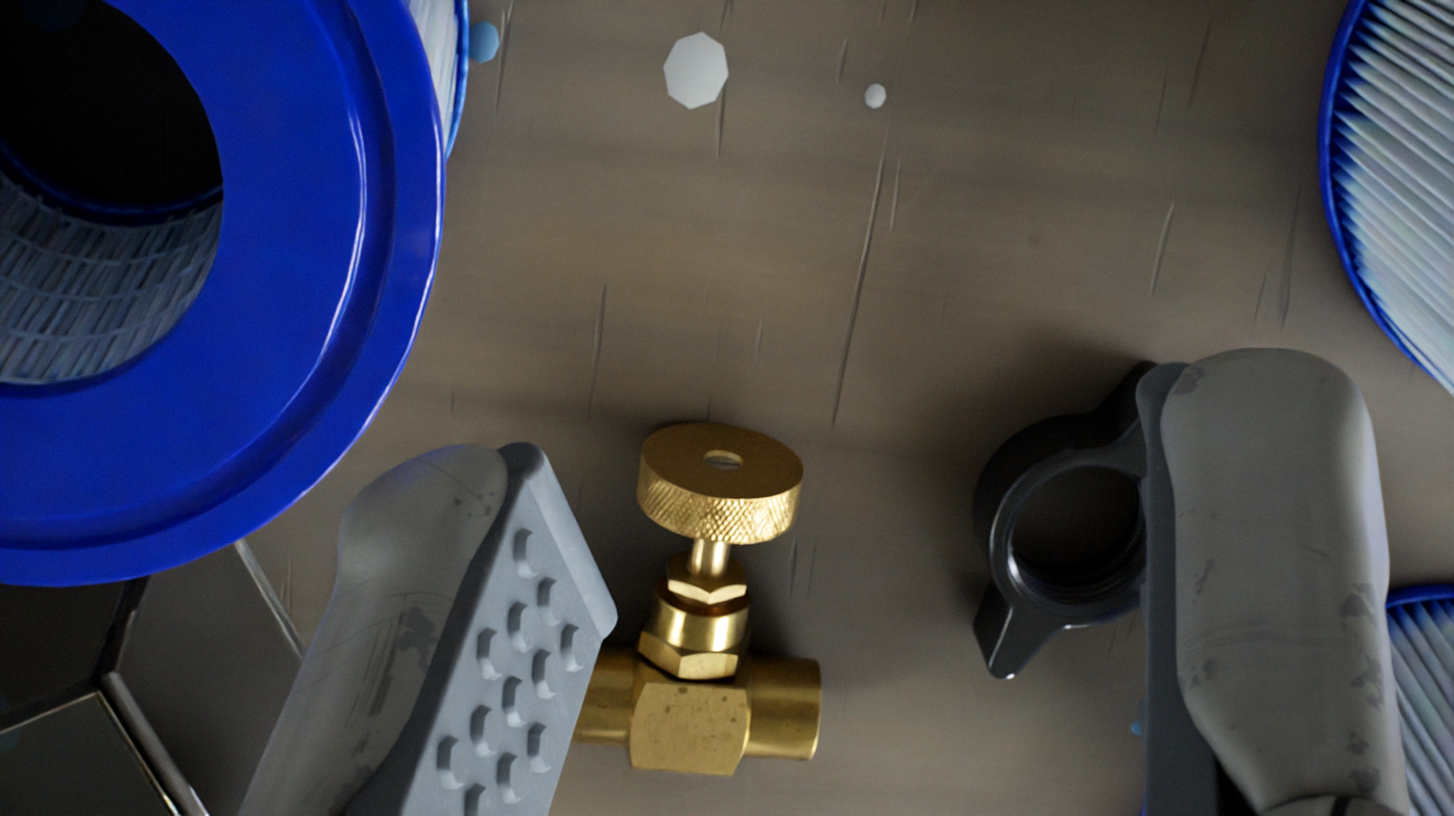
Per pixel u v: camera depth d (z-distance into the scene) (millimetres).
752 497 335
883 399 358
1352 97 334
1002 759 386
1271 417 117
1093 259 351
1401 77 314
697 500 334
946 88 339
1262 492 113
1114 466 349
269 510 267
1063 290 353
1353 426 116
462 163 337
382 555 131
